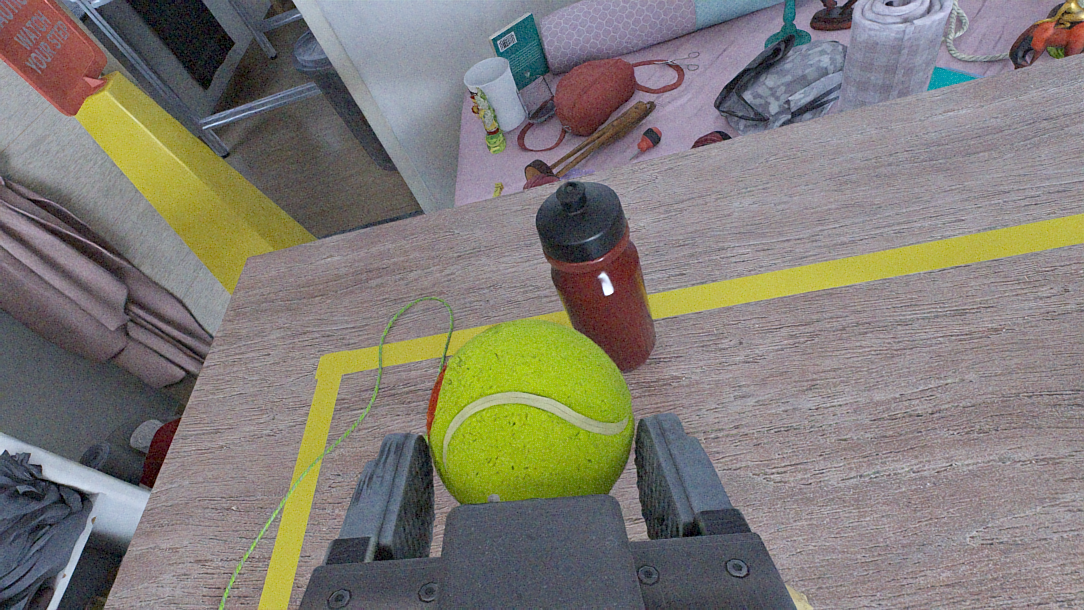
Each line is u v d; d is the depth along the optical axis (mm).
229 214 1305
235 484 602
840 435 447
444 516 509
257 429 638
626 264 431
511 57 1465
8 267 1318
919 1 731
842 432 448
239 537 562
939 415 434
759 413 477
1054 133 549
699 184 652
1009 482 395
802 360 492
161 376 1690
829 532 411
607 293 429
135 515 1366
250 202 1383
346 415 611
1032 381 428
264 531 555
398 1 1516
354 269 753
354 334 680
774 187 616
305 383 658
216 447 641
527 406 149
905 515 403
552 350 159
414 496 154
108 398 1726
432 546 496
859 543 401
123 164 1181
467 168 1408
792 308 525
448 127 1834
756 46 1345
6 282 1344
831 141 630
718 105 1214
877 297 505
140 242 1726
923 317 482
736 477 452
